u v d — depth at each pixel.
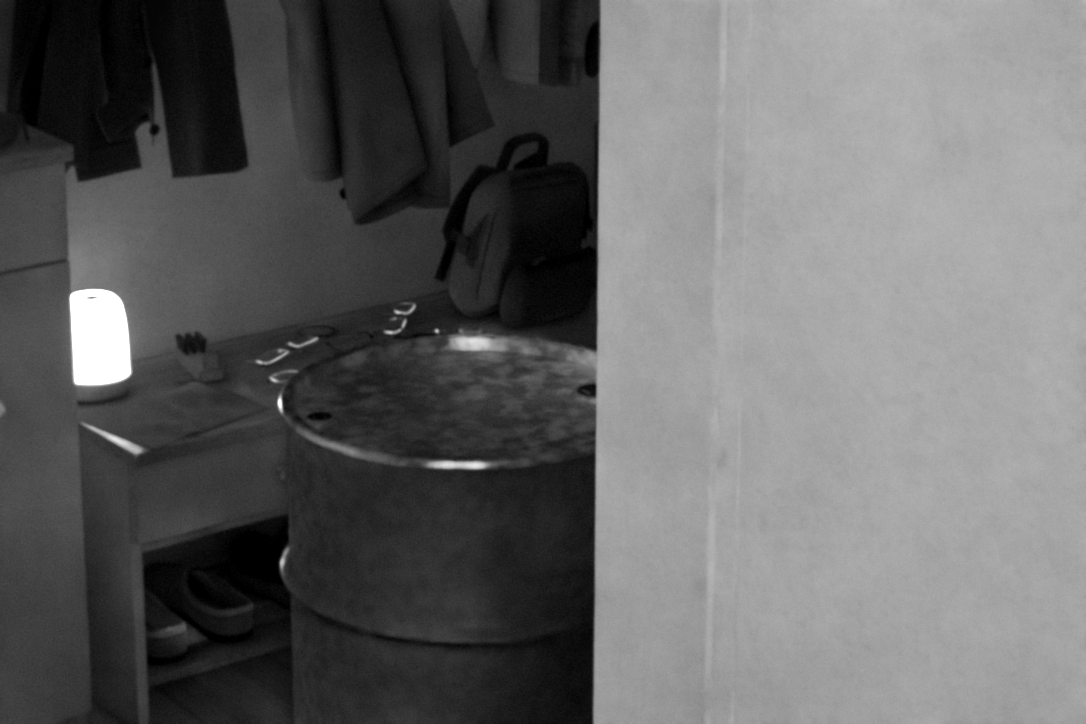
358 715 3.889
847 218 2.588
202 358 4.779
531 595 3.803
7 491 4.405
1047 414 2.444
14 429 4.384
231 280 4.974
